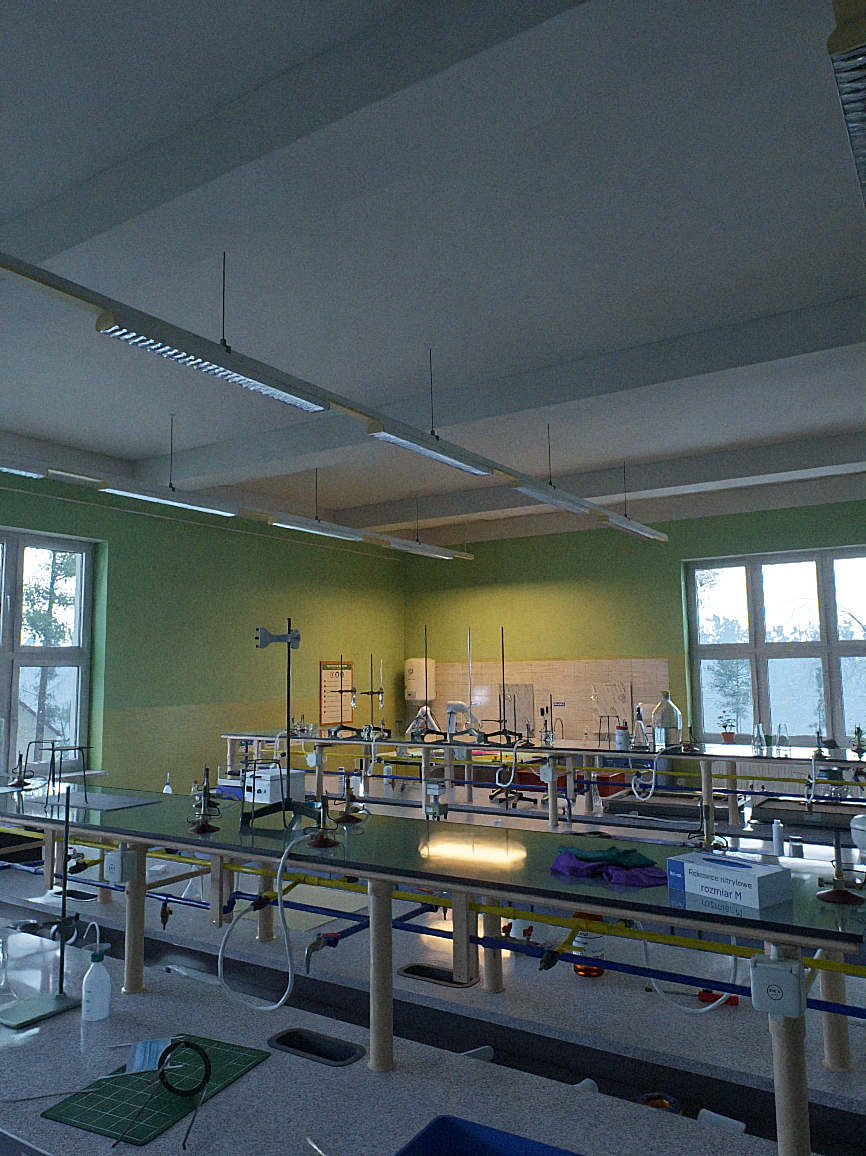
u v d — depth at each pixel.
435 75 2.455
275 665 9.652
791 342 4.731
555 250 4.024
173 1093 1.880
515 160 3.309
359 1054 2.075
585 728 10.166
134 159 3.231
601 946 2.597
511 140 3.184
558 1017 2.286
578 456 7.931
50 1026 2.273
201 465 7.378
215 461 7.283
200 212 3.166
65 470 5.628
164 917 2.881
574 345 5.209
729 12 2.233
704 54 2.385
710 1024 2.228
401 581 11.948
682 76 2.852
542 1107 1.818
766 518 9.336
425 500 9.670
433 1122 1.616
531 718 10.672
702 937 3.982
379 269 4.191
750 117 3.069
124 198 3.245
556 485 8.767
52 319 4.097
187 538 8.688
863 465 7.321
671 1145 1.666
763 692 9.377
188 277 4.247
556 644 10.598
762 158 3.318
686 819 5.240
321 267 4.162
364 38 2.620
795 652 9.232
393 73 2.541
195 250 3.449
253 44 2.680
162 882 2.637
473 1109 1.813
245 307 4.605
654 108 3.013
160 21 2.580
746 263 4.180
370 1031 2.026
